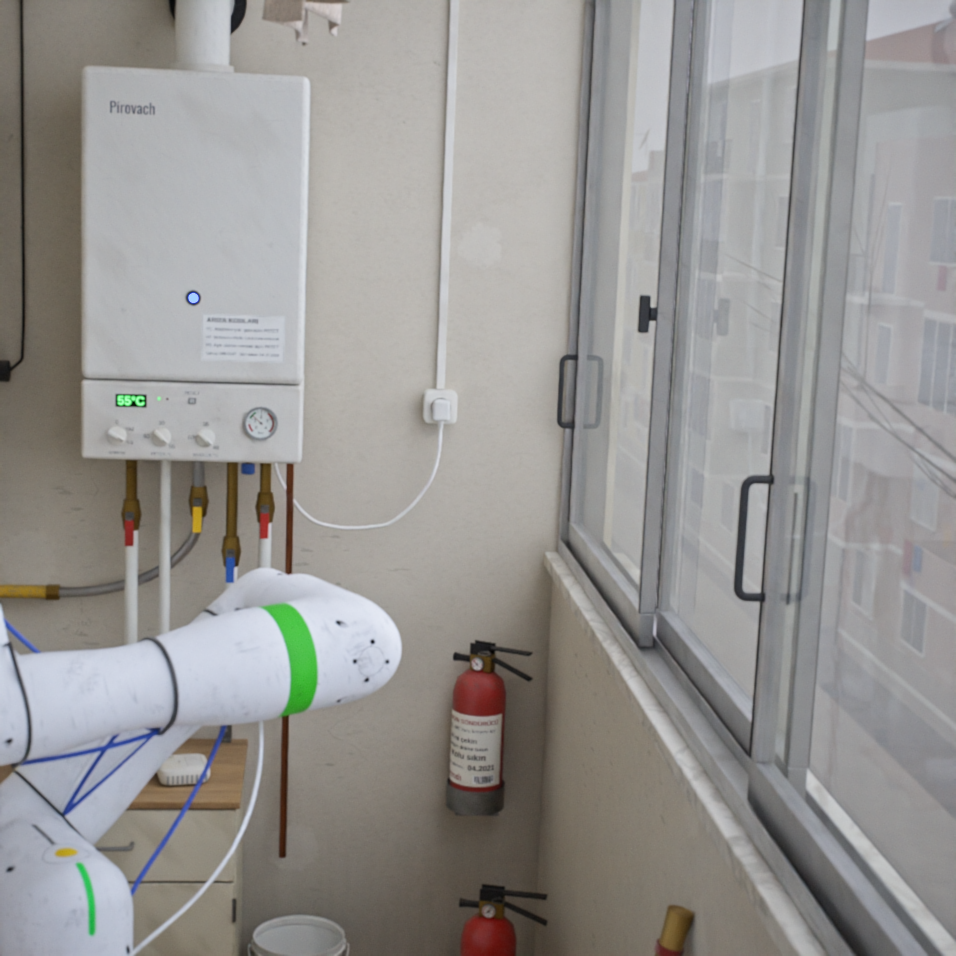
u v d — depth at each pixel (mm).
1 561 3366
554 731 3409
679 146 2558
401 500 3426
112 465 3354
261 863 3533
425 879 3576
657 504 2654
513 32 3284
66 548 3374
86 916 1650
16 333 3290
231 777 3245
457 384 3396
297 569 3430
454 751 3437
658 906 2380
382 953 3596
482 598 3480
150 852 3124
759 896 1784
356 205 3313
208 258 3001
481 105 3303
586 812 3002
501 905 3233
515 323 3386
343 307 3345
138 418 3043
